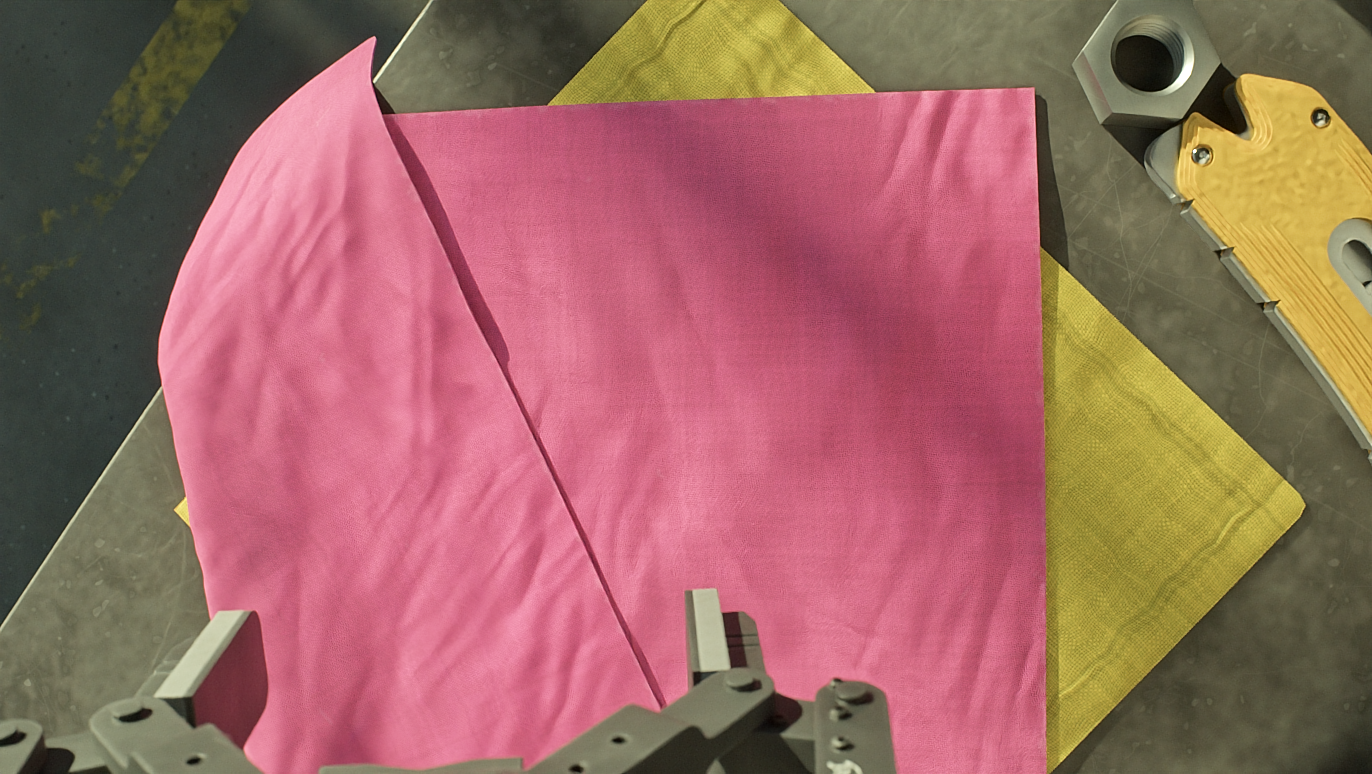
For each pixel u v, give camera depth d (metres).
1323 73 0.305
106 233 1.289
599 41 0.323
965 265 0.310
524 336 0.321
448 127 0.325
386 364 0.324
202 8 1.281
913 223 0.312
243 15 1.276
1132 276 0.309
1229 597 0.306
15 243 1.300
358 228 0.324
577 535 0.318
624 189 0.320
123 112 1.289
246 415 0.322
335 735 0.320
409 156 0.325
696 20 0.319
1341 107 0.304
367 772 0.177
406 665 0.323
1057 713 0.309
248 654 0.227
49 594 0.337
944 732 0.310
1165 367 0.307
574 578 0.318
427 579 0.323
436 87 0.327
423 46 0.327
